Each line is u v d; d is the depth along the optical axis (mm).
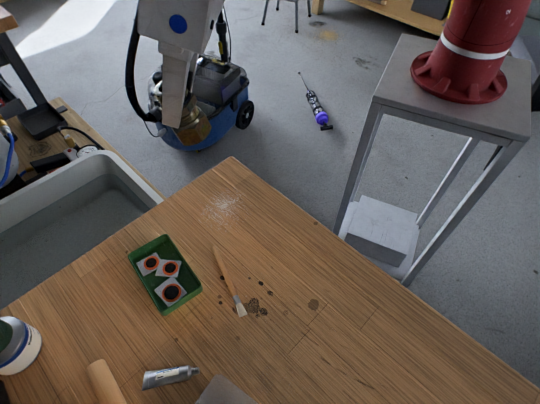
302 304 433
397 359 394
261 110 2065
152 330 413
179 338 408
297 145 1882
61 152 1050
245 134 1935
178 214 517
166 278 453
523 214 1605
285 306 431
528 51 1590
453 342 406
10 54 1215
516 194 1678
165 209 522
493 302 1347
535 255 1474
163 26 218
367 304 433
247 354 397
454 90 738
